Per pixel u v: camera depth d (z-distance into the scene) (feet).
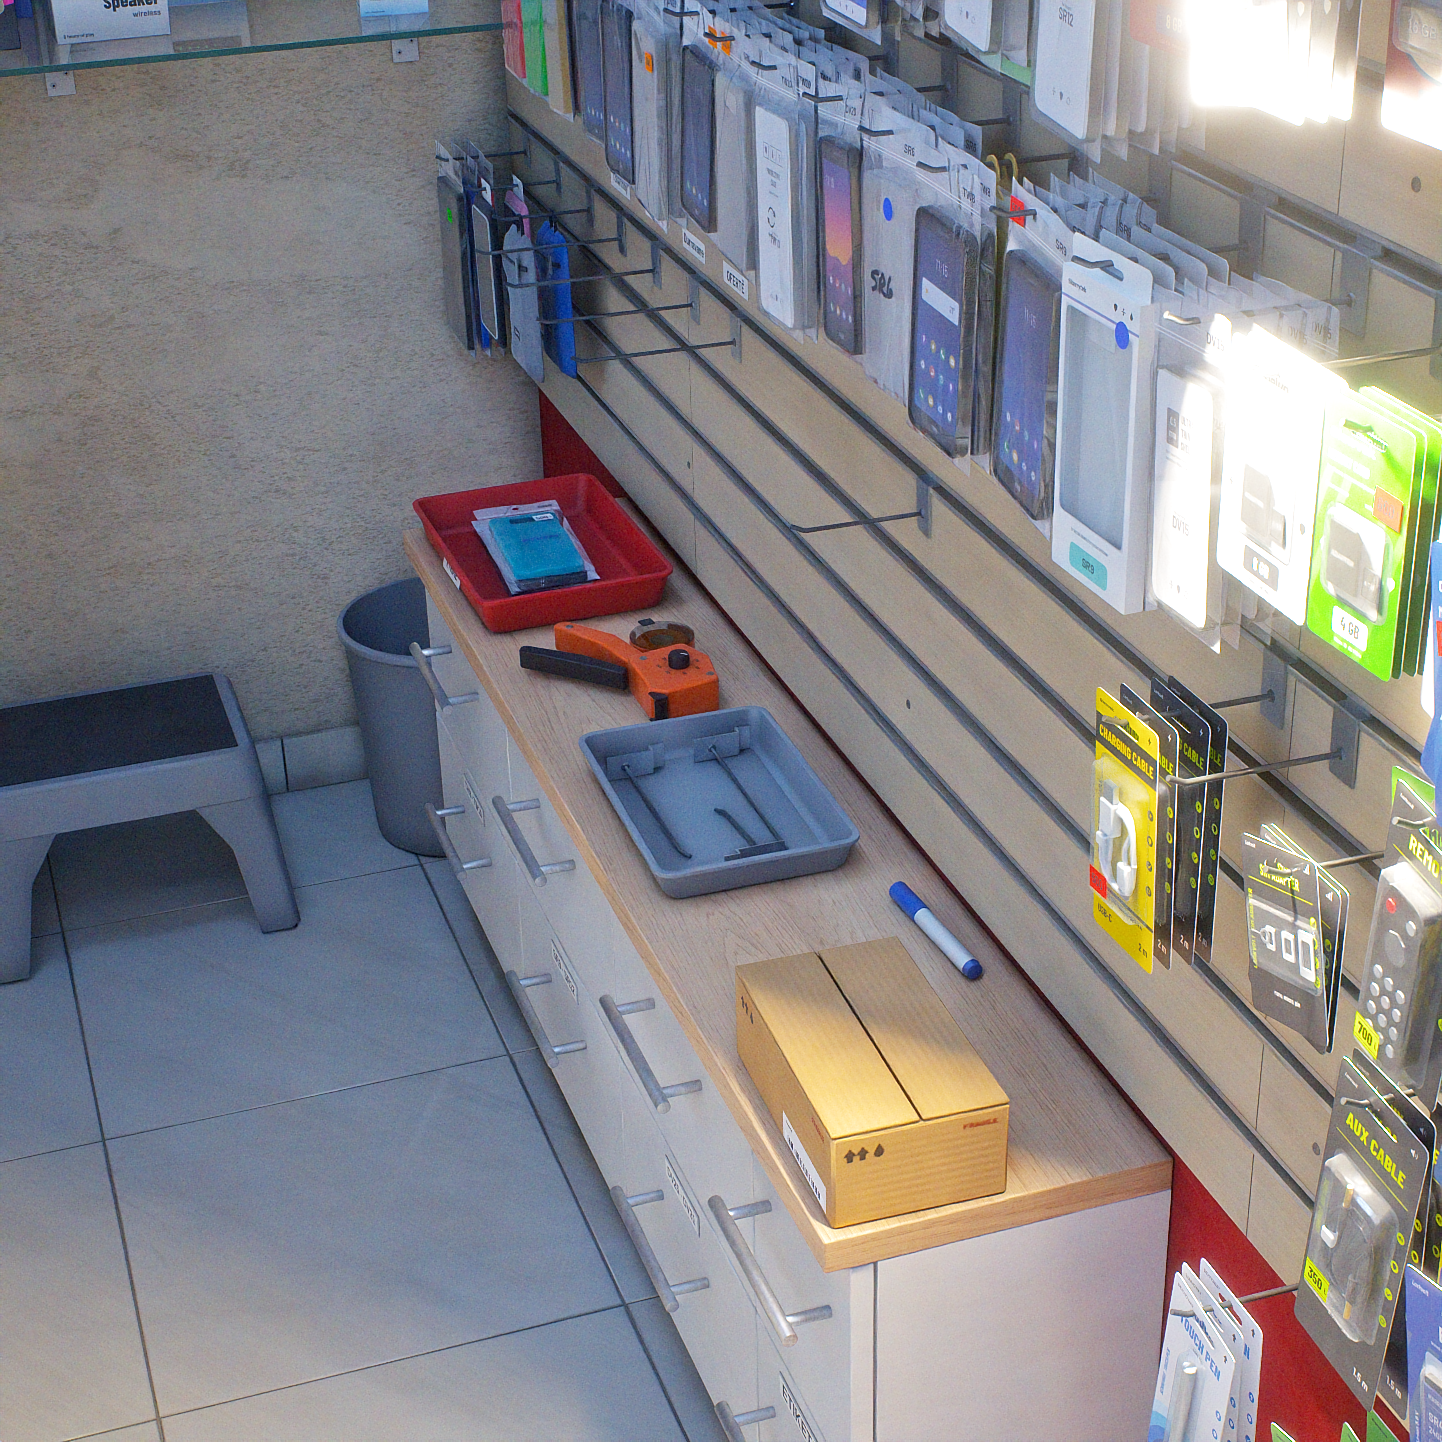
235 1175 8.621
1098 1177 5.770
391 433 10.553
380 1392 7.639
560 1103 8.946
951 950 6.563
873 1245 5.630
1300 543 4.040
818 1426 6.148
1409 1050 3.980
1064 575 5.707
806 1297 6.036
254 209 9.958
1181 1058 5.575
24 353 9.906
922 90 5.825
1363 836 4.635
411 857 10.540
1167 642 5.268
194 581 10.550
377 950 9.895
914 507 6.531
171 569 10.494
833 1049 5.794
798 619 7.608
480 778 9.021
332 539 10.672
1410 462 3.704
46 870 10.521
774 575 7.768
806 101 6.028
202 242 9.947
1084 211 5.297
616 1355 7.762
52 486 10.174
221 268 10.017
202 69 9.660
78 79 9.527
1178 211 4.905
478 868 9.377
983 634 6.259
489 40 9.975
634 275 8.709
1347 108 3.635
